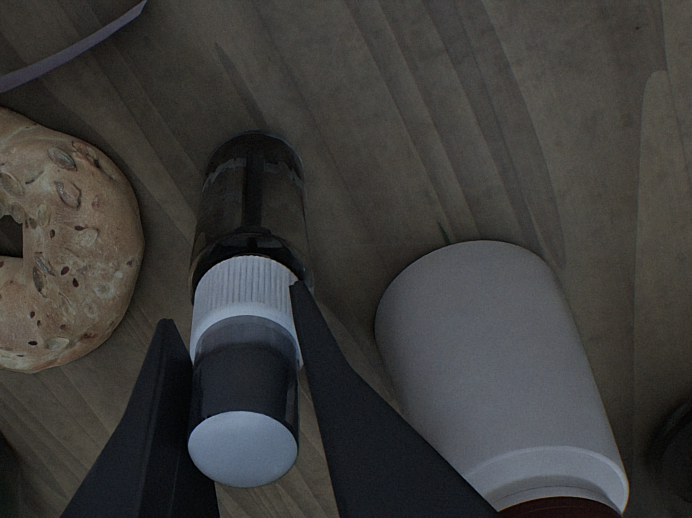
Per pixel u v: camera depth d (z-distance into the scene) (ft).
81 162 0.654
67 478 1.042
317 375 0.365
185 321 0.825
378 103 0.631
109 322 0.731
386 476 0.298
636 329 0.728
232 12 0.604
